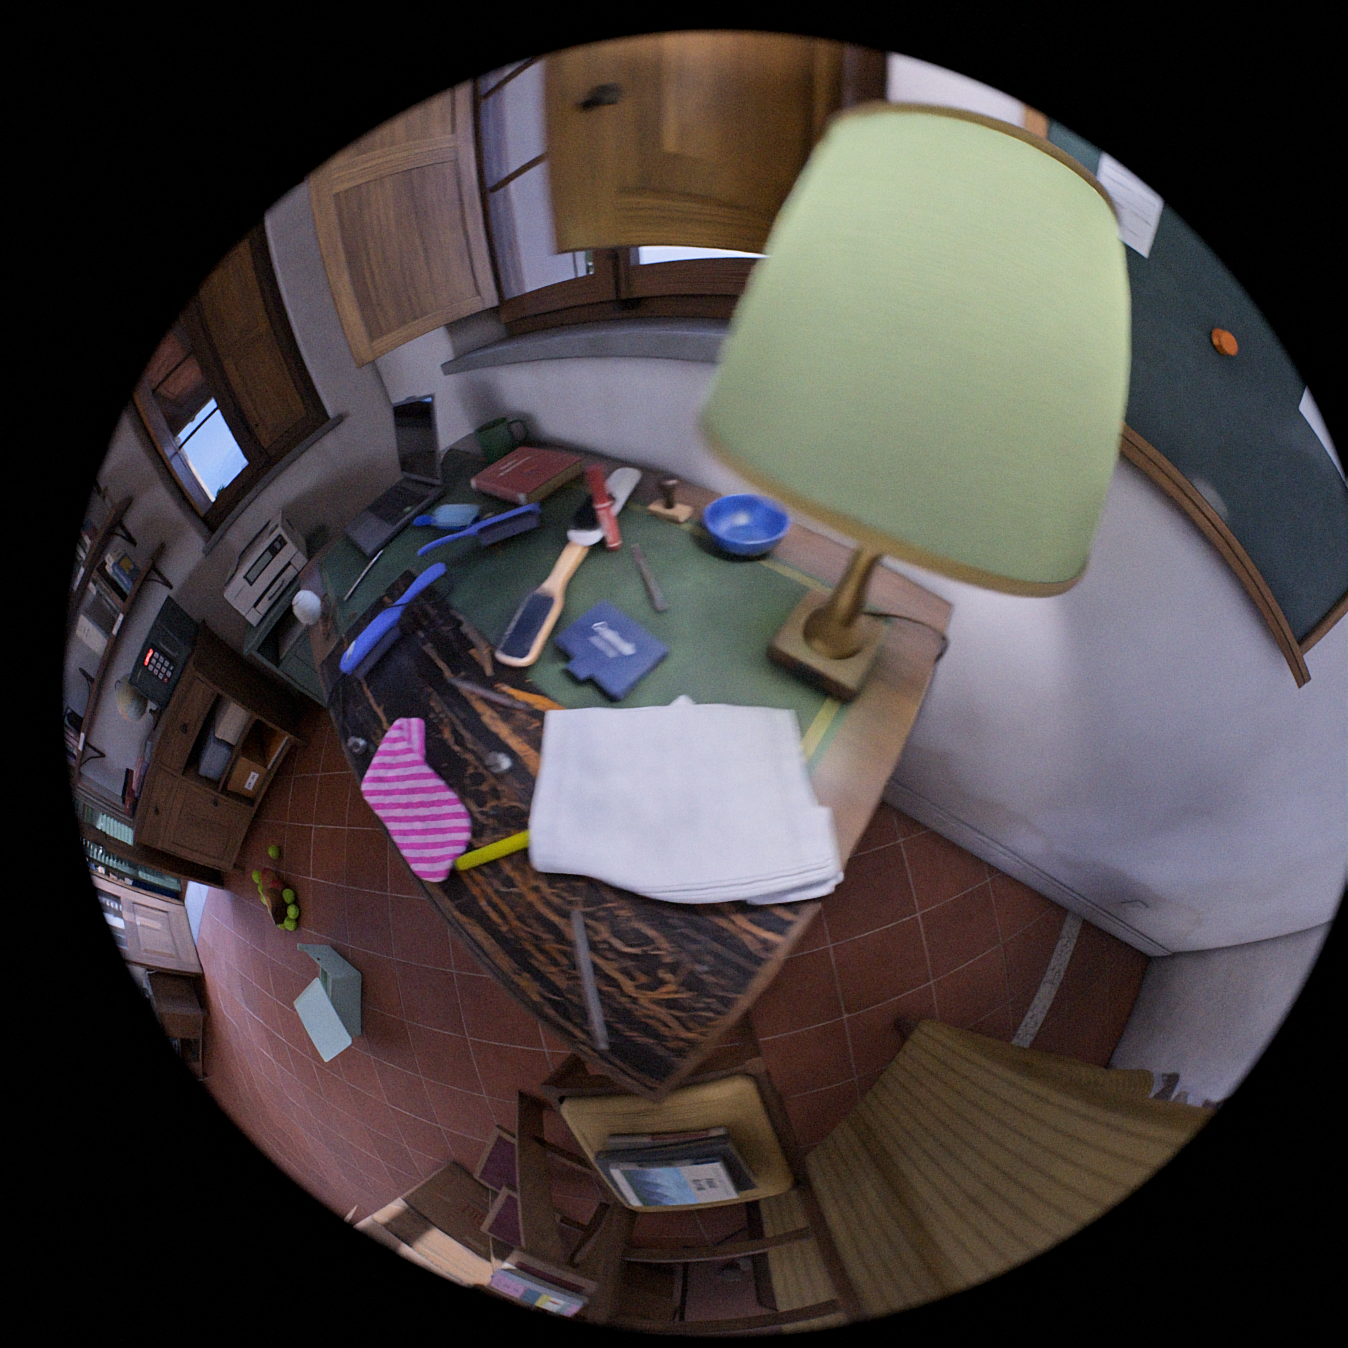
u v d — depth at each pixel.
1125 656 0.299
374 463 1.078
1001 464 0.088
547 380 0.532
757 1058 0.408
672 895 0.261
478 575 0.463
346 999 0.505
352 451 0.931
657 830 0.294
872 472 0.111
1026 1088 0.194
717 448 0.153
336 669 0.380
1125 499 0.194
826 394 0.103
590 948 0.249
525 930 0.251
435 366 0.625
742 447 0.141
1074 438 0.072
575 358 0.461
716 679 0.381
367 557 0.517
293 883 0.725
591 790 0.311
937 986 0.750
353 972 0.604
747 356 0.120
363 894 0.797
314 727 1.105
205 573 0.436
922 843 0.986
